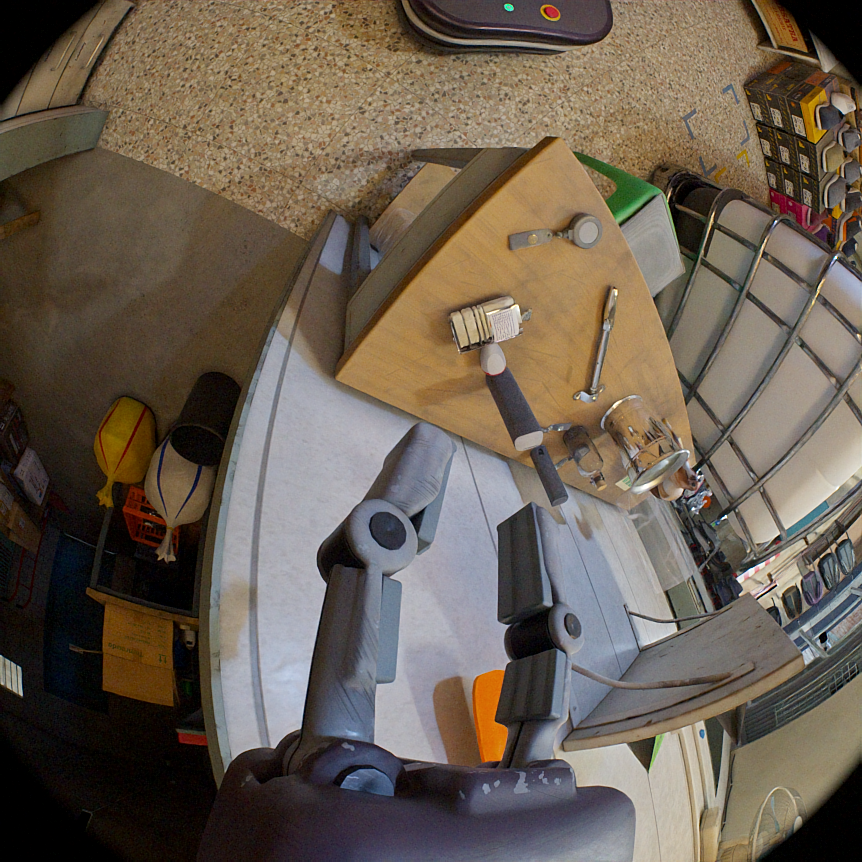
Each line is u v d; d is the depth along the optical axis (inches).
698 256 27.01
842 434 12.22
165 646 30.61
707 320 30.06
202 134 16.84
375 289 13.11
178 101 12.11
